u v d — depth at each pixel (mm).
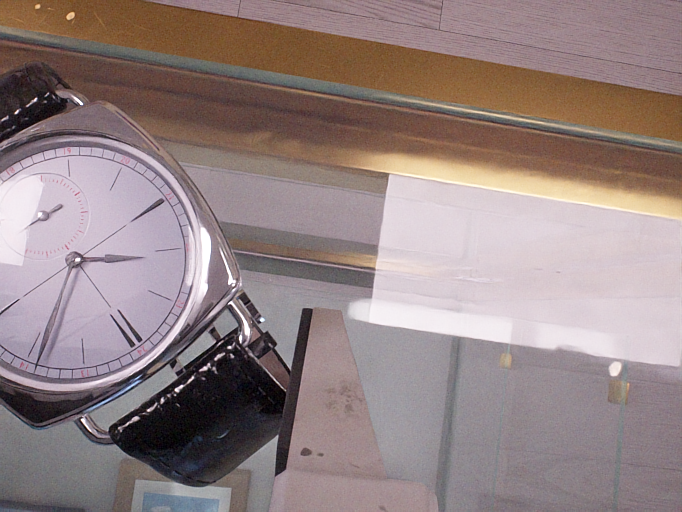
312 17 1162
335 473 58
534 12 1208
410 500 56
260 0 1156
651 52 1222
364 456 64
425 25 1182
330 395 73
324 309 95
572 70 1200
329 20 1165
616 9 1226
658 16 1233
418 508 55
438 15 1187
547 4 1212
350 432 67
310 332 87
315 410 70
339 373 78
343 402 72
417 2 1186
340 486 56
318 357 81
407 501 56
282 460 71
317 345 84
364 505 55
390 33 1173
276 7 1158
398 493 56
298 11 1161
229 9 1148
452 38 1184
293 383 79
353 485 56
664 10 1236
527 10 1207
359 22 1170
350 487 56
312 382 76
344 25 1166
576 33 1211
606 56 1211
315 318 92
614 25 1221
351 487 56
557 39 1205
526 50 1196
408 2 1185
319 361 80
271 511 54
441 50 1179
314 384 75
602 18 1220
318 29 1160
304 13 1162
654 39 1226
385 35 1172
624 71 1211
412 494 56
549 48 1201
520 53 1194
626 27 1223
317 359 81
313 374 77
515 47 1195
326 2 1169
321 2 1168
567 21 1212
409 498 56
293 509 53
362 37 1167
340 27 1165
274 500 55
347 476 58
